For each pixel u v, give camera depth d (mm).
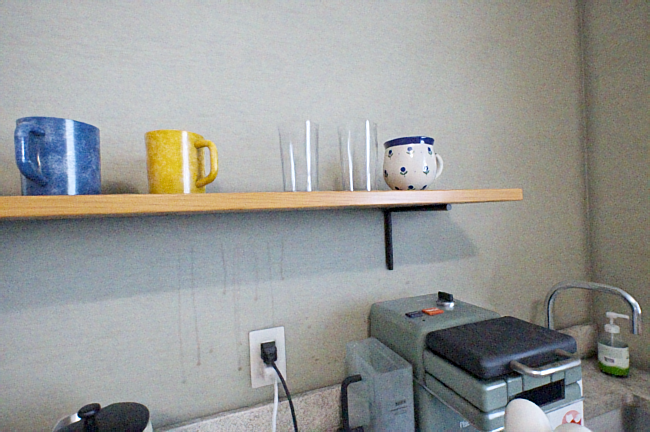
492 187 855
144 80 568
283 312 654
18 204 320
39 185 368
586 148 988
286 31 659
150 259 570
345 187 704
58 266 523
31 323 510
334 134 696
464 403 410
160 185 441
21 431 505
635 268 886
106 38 548
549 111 935
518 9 893
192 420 586
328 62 692
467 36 828
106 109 548
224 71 616
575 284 727
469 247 826
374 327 632
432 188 786
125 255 556
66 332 526
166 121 580
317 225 681
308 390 672
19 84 507
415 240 768
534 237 910
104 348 545
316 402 658
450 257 805
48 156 369
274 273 648
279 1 655
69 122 380
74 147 384
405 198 481
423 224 776
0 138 498
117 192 553
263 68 642
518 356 401
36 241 513
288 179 659
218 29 613
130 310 558
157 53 576
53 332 520
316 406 658
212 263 606
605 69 932
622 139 901
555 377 420
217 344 609
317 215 681
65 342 526
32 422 510
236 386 620
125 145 557
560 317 946
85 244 536
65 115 527
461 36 821
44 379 516
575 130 975
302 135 670
